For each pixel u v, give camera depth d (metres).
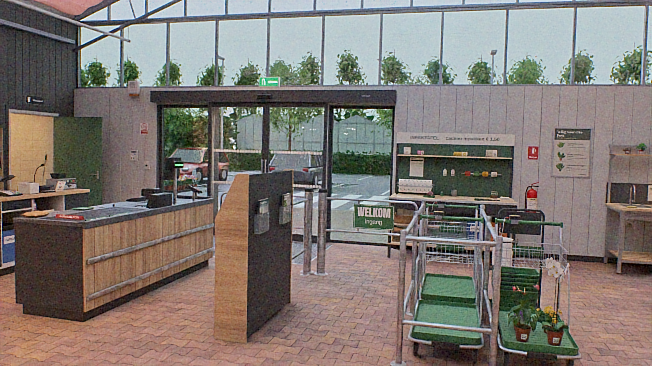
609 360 3.845
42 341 3.923
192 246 6.118
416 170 7.975
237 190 3.974
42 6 8.679
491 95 7.689
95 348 3.827
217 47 8.850
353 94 8.038
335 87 8.277
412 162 7.984
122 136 9.308
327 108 8.229
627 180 7.285
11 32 8.105
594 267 7.101
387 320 4.669
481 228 4.459
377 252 7.801
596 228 7.421
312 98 8.206
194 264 6.183
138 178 9.270
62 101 9.258
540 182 7.581
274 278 4.663
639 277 6.557
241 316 4.023
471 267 6.931
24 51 8.375
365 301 5.244
